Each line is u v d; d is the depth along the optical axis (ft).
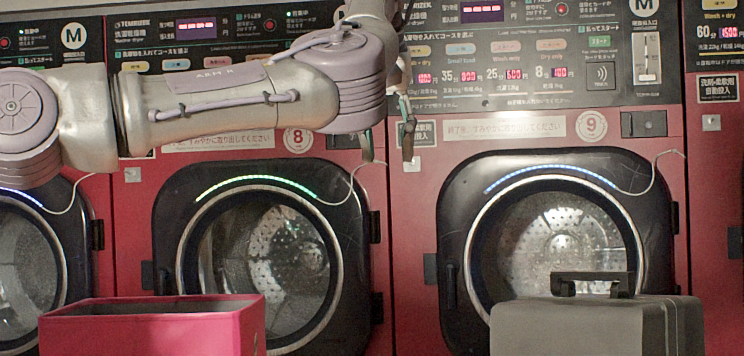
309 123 4.502
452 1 13.652
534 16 13.507
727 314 13.284
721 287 13.287
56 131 4.232
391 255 14.014
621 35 13.356
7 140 4.165
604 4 13.377
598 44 13.384
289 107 4.447
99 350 5.905
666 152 13.331
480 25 13.608
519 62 13.548
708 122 13.250
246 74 4.440
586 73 13.417
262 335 6.570
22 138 4.174
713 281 13.300
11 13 14.906
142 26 14.254
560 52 13.471
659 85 13.303
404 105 5.663
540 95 13.519
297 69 4.447
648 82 13.309
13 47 14.530
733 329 13.277
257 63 4.512
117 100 4.298
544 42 13.477
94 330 5.903
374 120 4.585
